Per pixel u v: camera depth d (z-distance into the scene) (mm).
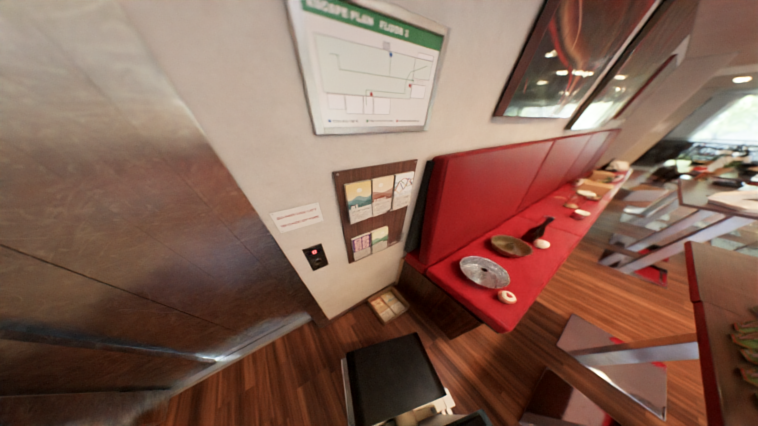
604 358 1100
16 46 255
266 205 465
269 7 267
